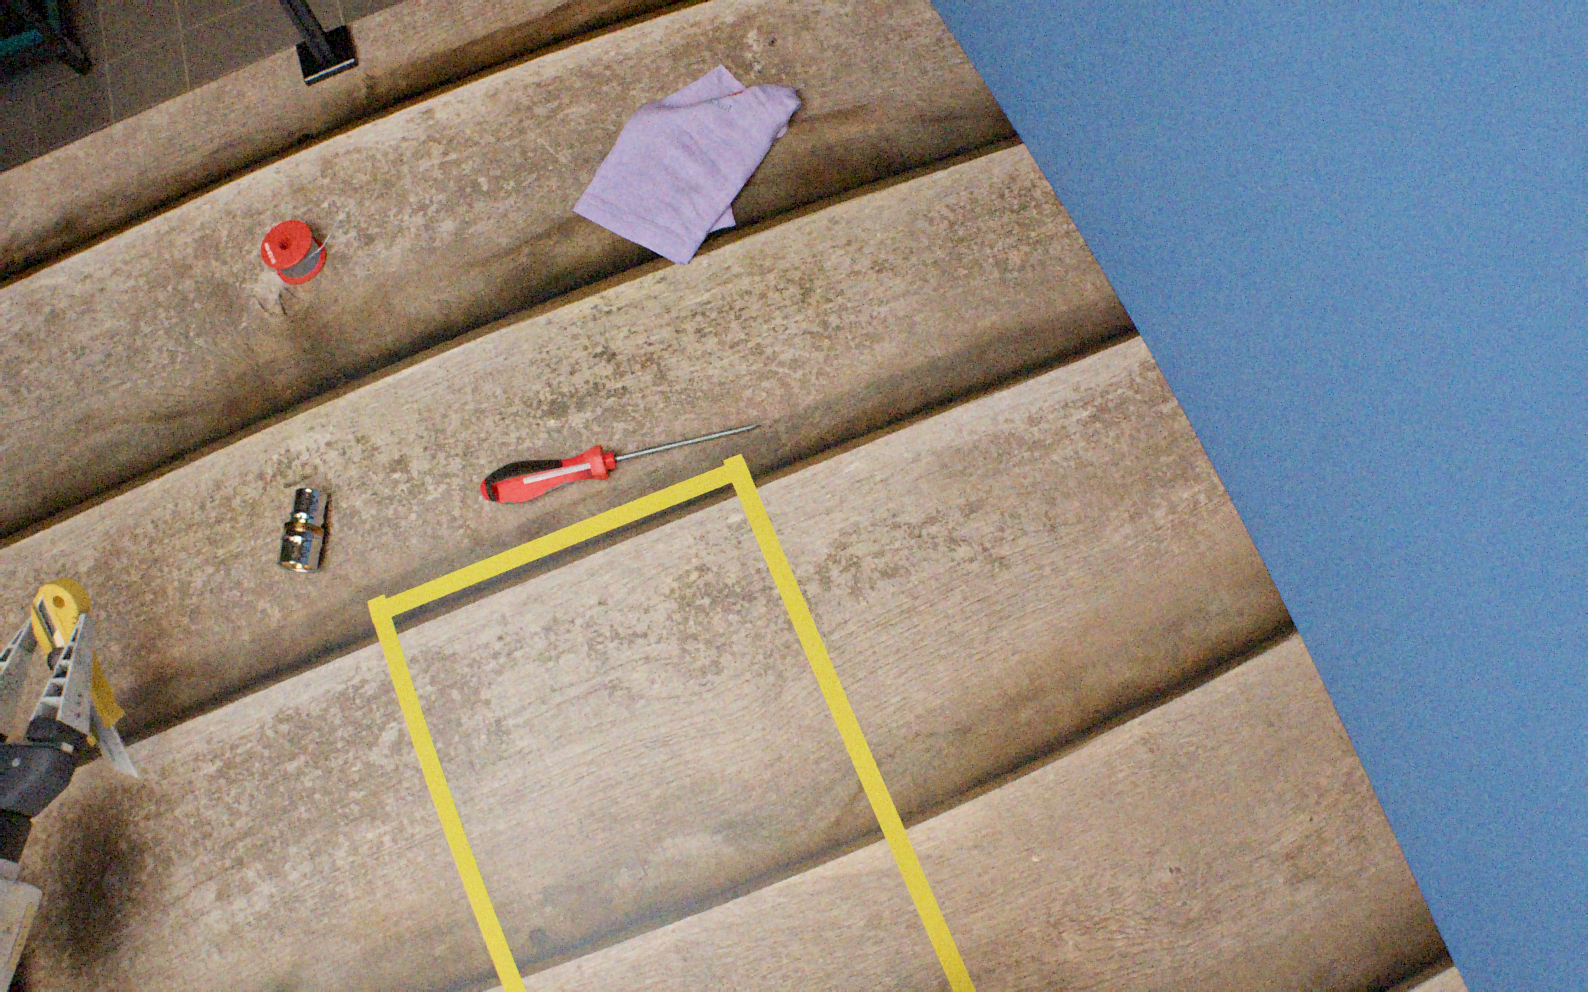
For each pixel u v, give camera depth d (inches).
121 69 80.43
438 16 36.87
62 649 24.12
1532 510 18.42
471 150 34.87
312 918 27.28
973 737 28.95
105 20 82.27
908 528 30.77
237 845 27.85
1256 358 26.55
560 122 35.18
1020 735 28.95
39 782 21.11
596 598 30.15
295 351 32.59
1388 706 26.11
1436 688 23.64
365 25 36.84
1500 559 19.83
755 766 28.73
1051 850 27.97
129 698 29.11
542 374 32.26
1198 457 31.43
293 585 30.23
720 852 28.01
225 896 27.40
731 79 35.44
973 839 28.09
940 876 27.80
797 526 30.79
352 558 30.49
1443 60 16.22
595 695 29.31
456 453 31.49
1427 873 26.68
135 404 32.08
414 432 31.70
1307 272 22.84
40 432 31.80
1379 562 24.36
